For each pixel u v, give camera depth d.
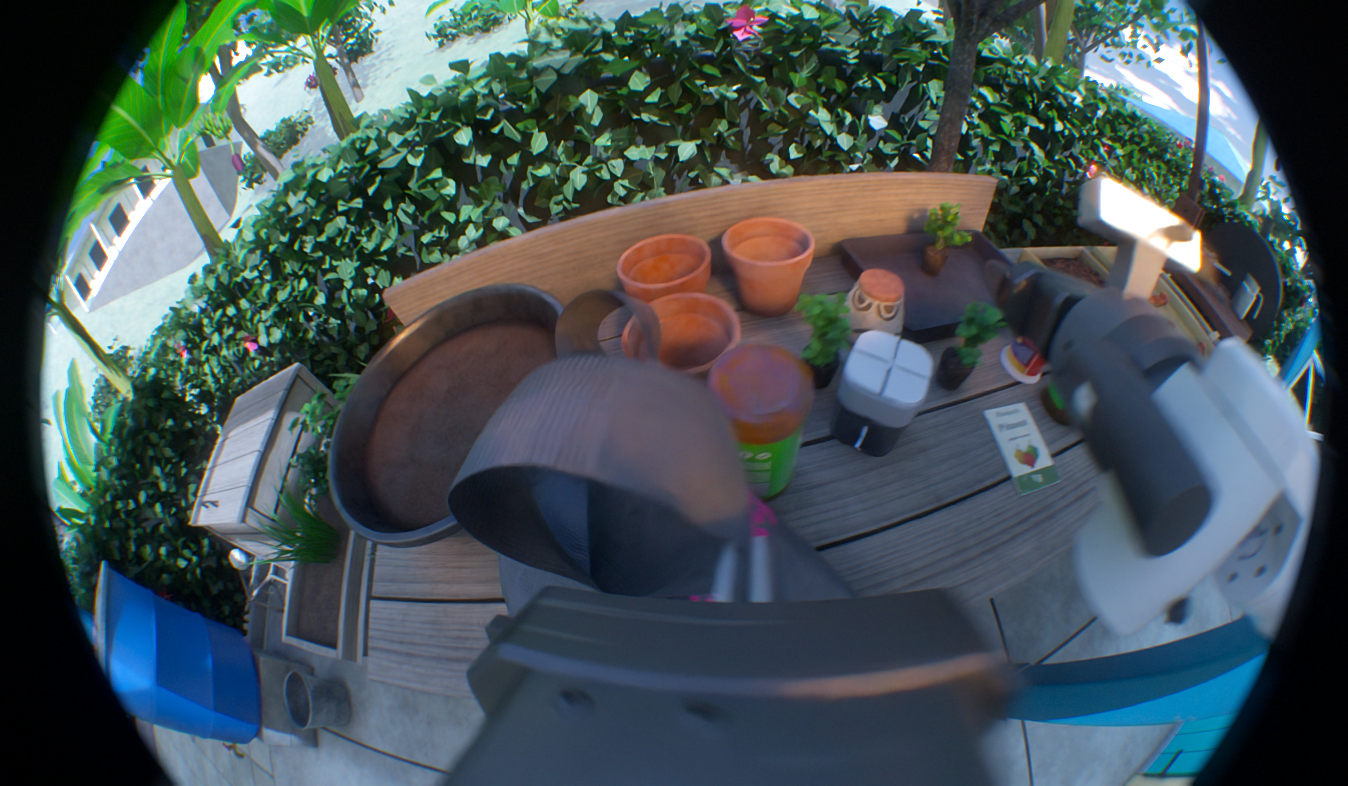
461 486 0.111
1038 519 0.286
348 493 0.296
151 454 0.572
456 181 0.919
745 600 0.090
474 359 0.416
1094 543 0.093
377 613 0.323
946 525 0.312
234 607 0.892
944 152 0.620
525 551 0.125
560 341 0.327
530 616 0.067
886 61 0.743
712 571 0.145
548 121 0.845
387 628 0.312
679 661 0.056
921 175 0.469
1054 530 0.273
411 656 0.293
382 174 0.824
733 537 0.120
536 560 0.126
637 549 0.178
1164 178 0.850
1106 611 0.074
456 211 0.996
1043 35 2.517
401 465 0.341
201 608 0.659
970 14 0.326
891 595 0.065
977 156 1.022
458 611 0.326
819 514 0.346
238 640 0.594
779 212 0.508
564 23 0.566
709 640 0.061
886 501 0.341
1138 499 0.057
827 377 0.409
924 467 0.353
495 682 0.058
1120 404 0.077
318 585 0.639
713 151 1.010
